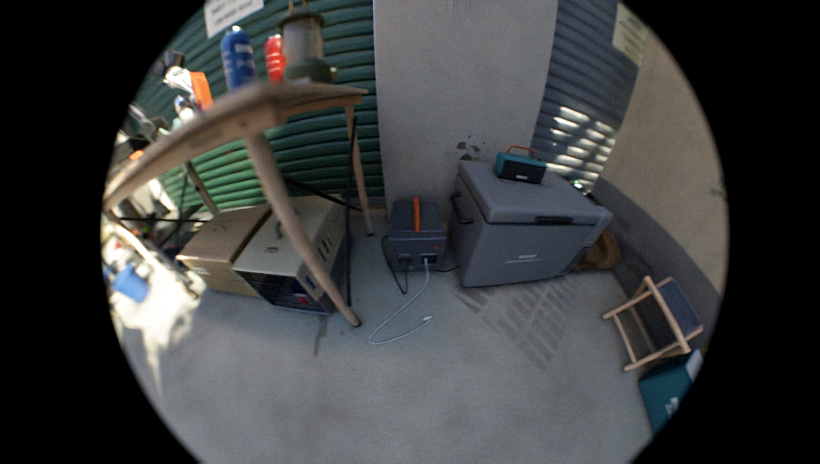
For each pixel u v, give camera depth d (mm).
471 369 485
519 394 403
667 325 327
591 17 291
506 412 367
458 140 730
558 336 531
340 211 760
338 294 434
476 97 594
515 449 273
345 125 802
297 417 332
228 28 286
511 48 435
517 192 506
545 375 433
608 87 539
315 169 962
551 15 297
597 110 661
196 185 641
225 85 492
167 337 348
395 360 512
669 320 227
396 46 454
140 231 298
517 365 477
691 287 244
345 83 657
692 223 258
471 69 515
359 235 960
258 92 100
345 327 588
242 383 360
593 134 772
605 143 796
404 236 654
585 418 281
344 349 527
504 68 498
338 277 715
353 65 598
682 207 304
